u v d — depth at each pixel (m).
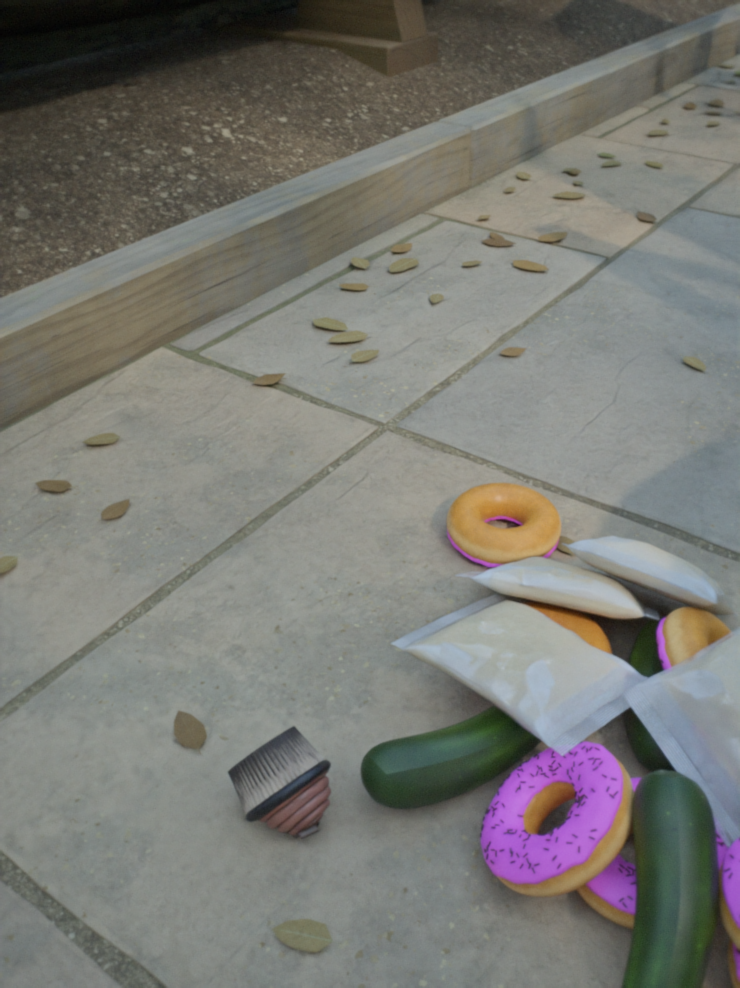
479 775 0.658
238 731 0.725
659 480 0.993
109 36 2.013
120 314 1.175
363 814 0.665
